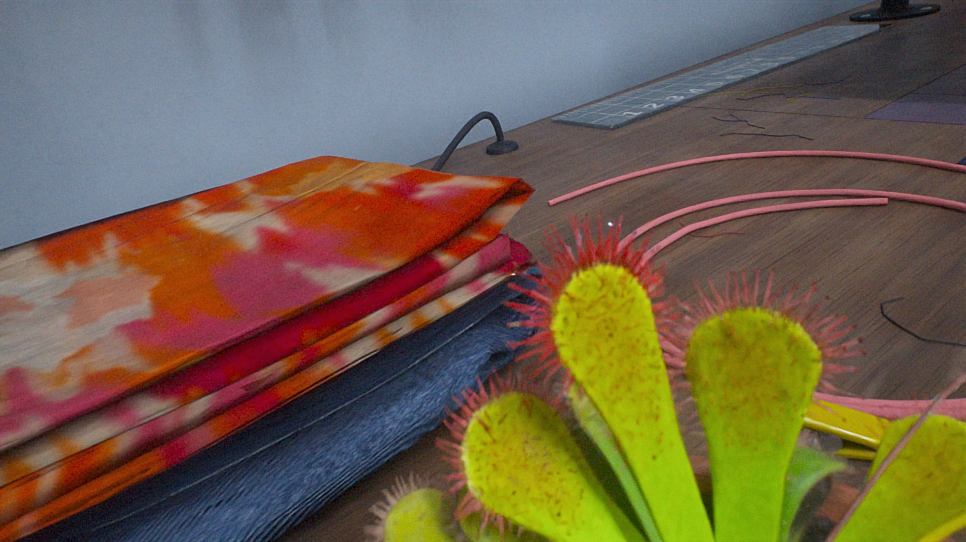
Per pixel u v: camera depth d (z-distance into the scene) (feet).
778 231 0.893
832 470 0.203
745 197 1.005
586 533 0.203
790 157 1.156
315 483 0.521
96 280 0.722
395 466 0.593
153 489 0.525
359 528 0.532
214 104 1.352
